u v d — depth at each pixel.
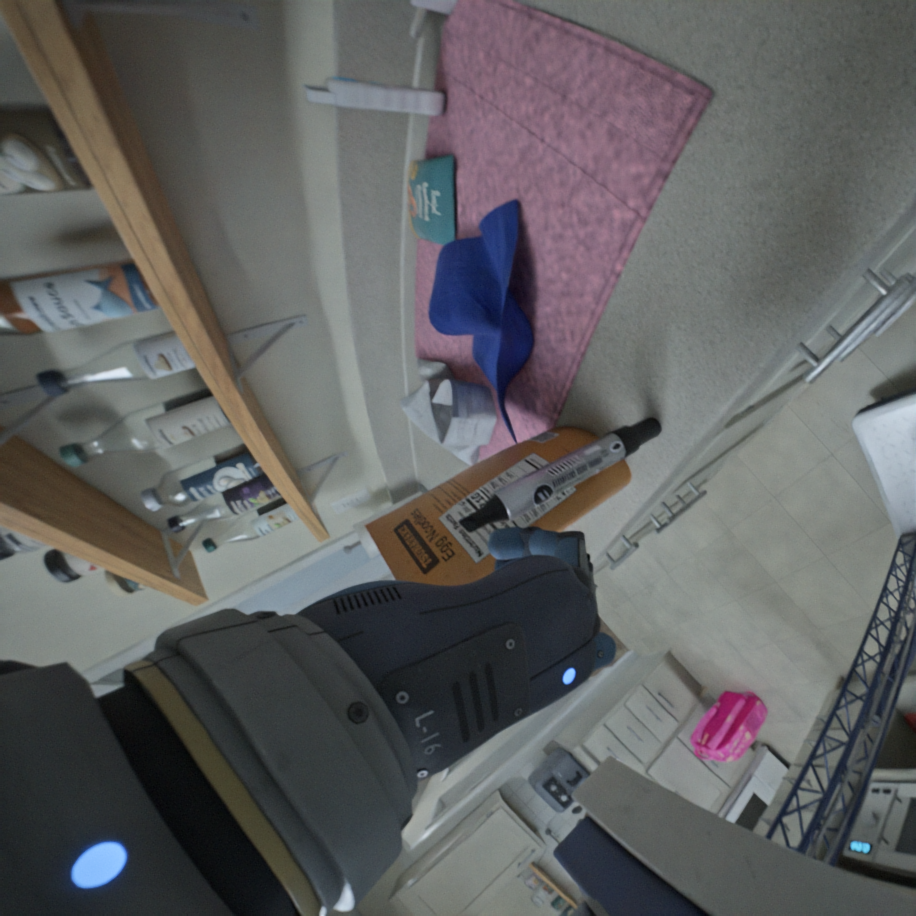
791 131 0.166
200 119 0.213
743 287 0.225
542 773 1.800
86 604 0.397
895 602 1.261
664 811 0.187
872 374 1.022
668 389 0.298
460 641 0.081
